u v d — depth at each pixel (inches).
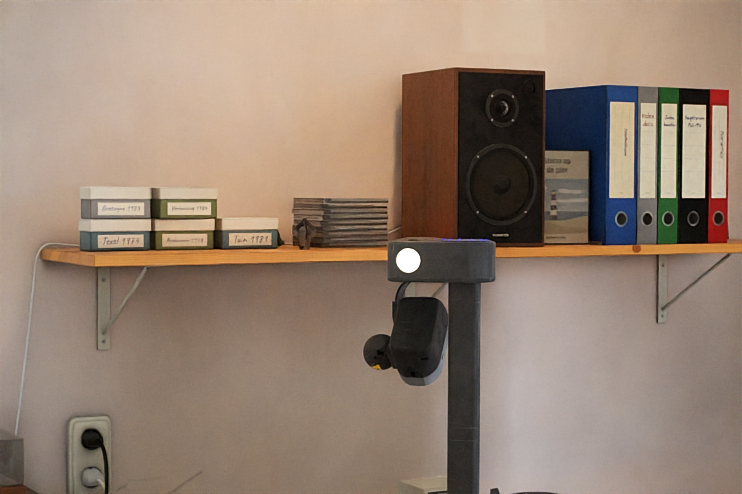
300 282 125.47
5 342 114.33
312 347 126.18
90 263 105.64
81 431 116.41
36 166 114.97
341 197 126.95
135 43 118.24
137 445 119.43
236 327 122.97
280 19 123.84
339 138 126.68
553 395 137.51
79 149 116.47
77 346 116.92
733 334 146.99
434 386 131.72
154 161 119.28
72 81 116.03
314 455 126.60
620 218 128.17
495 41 133.39
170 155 119.88
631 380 141.50
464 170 119.05
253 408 123.91
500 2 133.50
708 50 144.40
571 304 138.08
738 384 147.50
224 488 122.96
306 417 126.14
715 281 145.74
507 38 133.96
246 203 123.01
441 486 120.22
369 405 128.84
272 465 124.86
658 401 143.05
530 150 121.36
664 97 127.50
